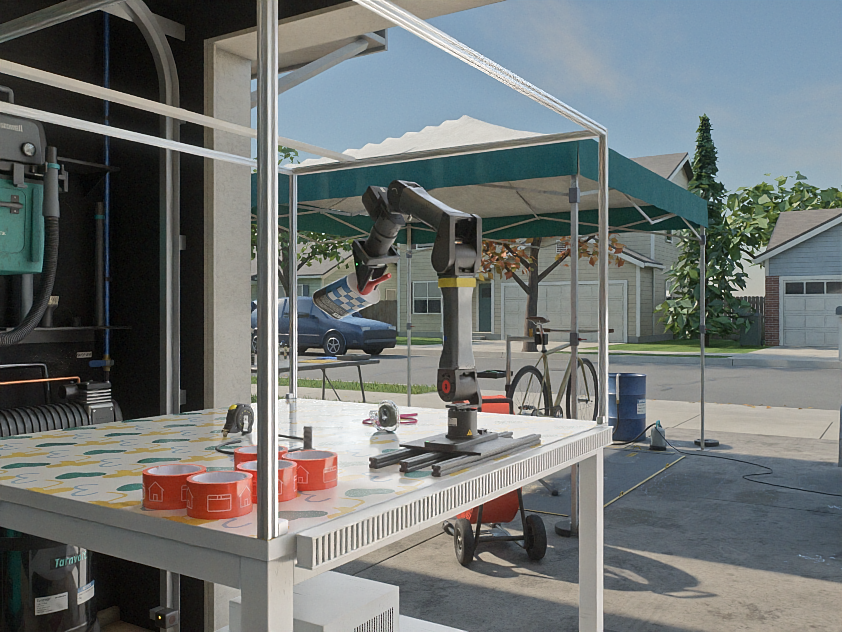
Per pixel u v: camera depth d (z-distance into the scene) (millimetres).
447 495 1321
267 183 998
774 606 3133
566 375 5980
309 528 1066
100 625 2919
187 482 1122
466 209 7671
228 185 2821
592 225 7206
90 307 2921
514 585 3375
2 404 2639
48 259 2360
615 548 3906
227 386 2818
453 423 1582
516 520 4433
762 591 3302
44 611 2341
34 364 2635
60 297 2818
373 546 1208
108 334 2917
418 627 2334
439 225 1597
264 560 1002
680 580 3438
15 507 1324
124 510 1154
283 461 1270
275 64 1010
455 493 1342
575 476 4159
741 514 4565
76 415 2523
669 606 3133
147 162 2905
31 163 2377
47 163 2346
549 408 5744
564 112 1836
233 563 1046
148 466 1482
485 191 7184
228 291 2822
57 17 1246
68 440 1785
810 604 3154
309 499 1219
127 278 2967
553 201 7136
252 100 3001
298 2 2513
